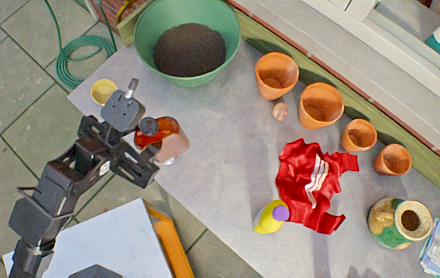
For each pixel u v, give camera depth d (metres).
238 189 0.881
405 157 0.844
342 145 0.916
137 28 0.899
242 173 0.896
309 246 0.832
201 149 0.918
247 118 0.950
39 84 1.951
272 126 0.942
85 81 0.989
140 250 0.884
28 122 1.867
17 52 2.032
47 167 0.381
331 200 0.872
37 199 0.382
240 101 0.968
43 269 0.407
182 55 1.014
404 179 0.891
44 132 1.846
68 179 0.374
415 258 0.819
